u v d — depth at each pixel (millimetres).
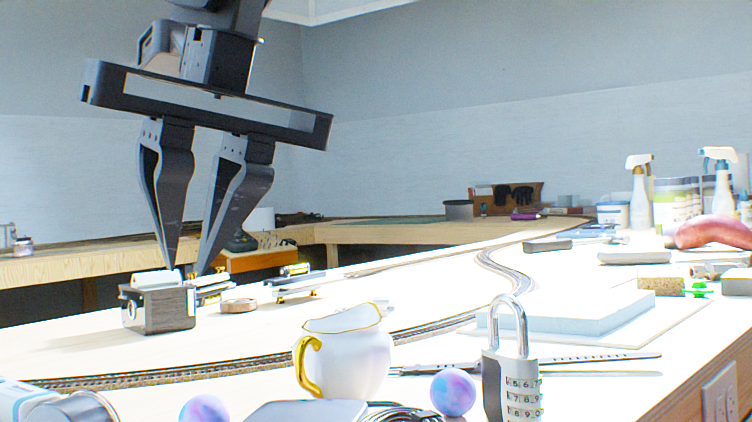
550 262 1545
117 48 3707
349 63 4511
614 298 916
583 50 3593
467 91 4007
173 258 444
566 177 3655
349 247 4221
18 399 568
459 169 4036
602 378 645
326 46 4620
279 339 890
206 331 968
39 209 3347
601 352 739
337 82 4578
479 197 3876
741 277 1018
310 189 4667
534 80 3760
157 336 951
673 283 1038
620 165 3486
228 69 440
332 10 3530
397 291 1241
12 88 3290
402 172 4275
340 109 4573
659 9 3363
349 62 4510
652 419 559
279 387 672
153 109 414
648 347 750
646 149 3407
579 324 804
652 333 793
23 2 3340
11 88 3286
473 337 843
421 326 887
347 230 3551
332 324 645
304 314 1060
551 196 3710
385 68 4343
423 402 602
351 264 4231
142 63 505
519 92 3815
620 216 2347
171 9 3970
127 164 3707
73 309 3484
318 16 3570
